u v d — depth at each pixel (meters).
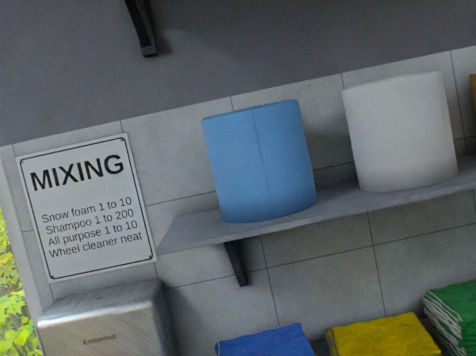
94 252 1.133
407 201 0.848
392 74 1.098
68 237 1.128
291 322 1.163
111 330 1.025
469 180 0.863
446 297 1.043
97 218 1.124
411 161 0.886
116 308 1.023
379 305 1.161
